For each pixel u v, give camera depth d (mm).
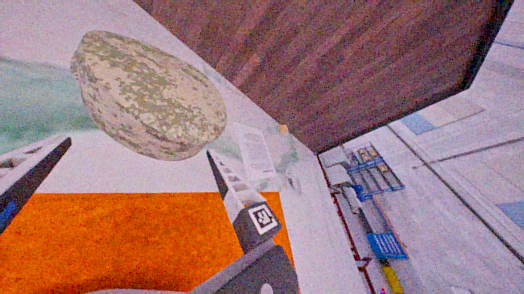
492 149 3858
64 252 113
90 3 237
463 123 4451
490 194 3586
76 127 155
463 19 383
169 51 333
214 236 207
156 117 139
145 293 116
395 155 5407
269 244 71
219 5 333
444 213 4008
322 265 396
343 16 363
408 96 602
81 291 111
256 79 496
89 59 119
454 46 441
